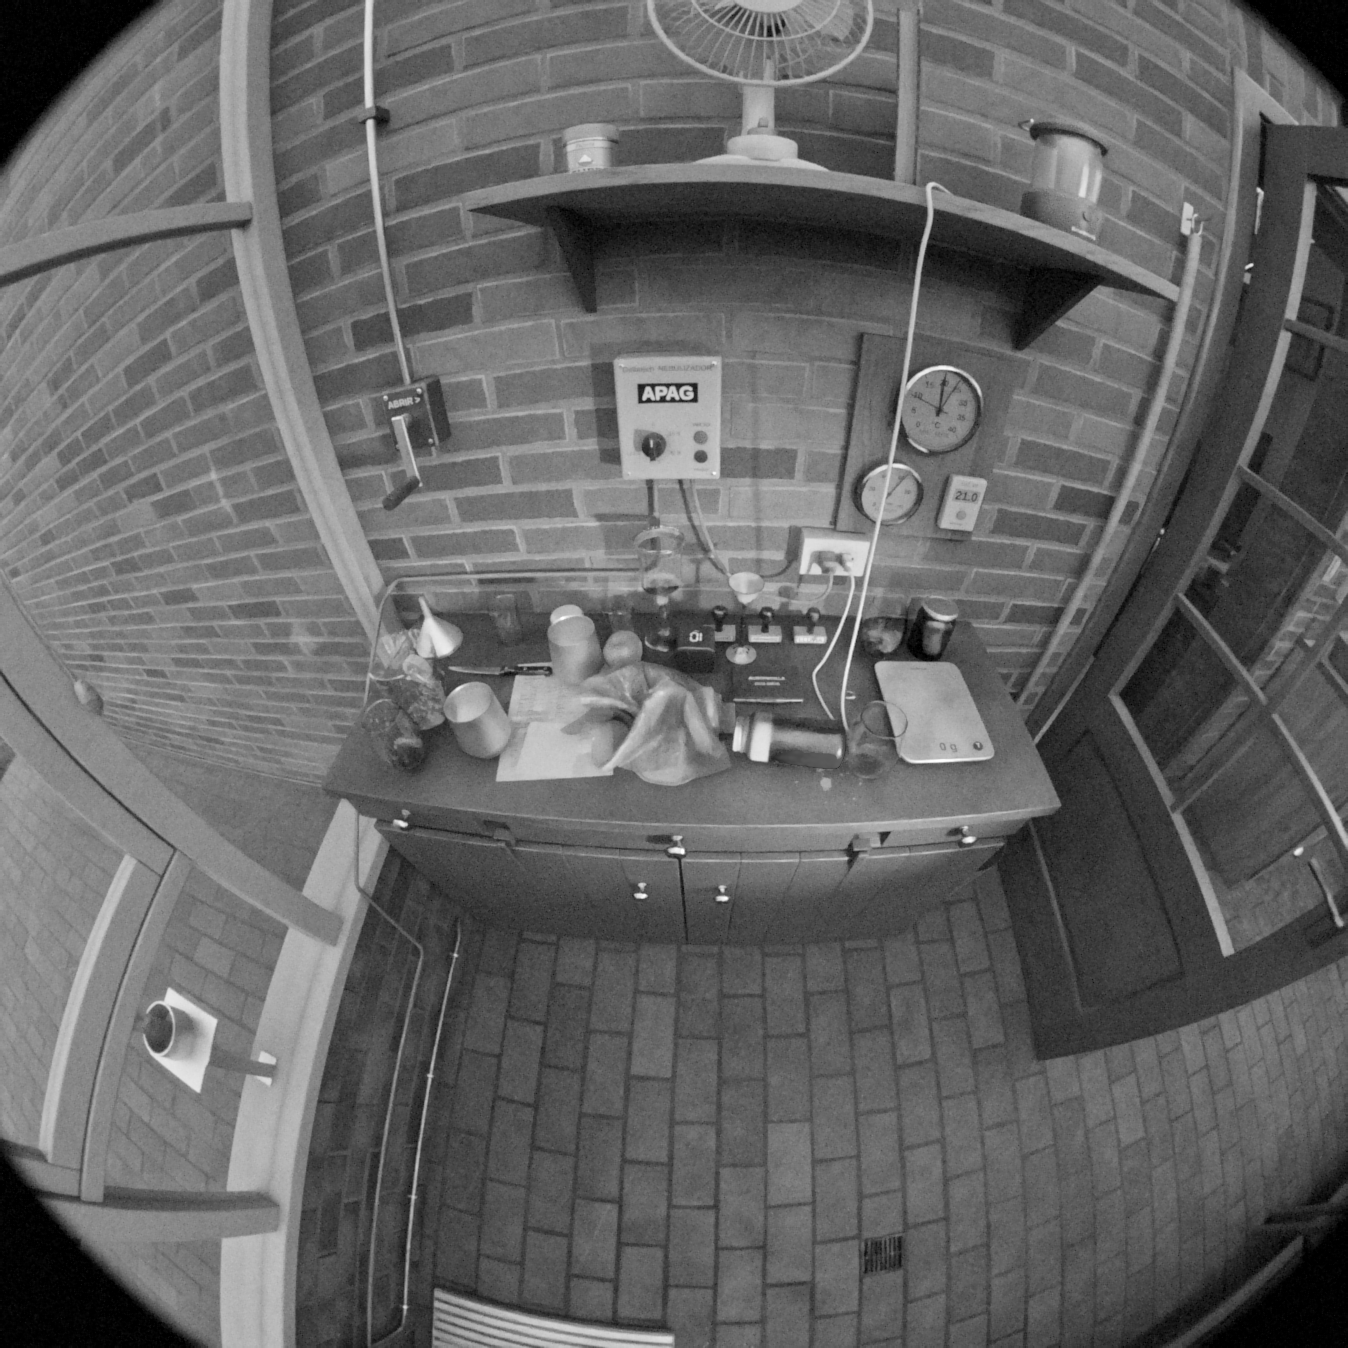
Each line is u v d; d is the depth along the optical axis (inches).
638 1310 18.25
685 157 16.73
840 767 27.36
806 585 36.11
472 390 25.85
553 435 28.27
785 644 35.22
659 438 25.51
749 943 45.78
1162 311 17.96
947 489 28.78
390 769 26.67
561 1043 40.27
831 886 33.44
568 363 25.15
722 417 27.56
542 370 25.30
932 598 32.33
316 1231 11.67
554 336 23.88
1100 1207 18.73
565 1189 28.29
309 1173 14.52
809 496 30.92
